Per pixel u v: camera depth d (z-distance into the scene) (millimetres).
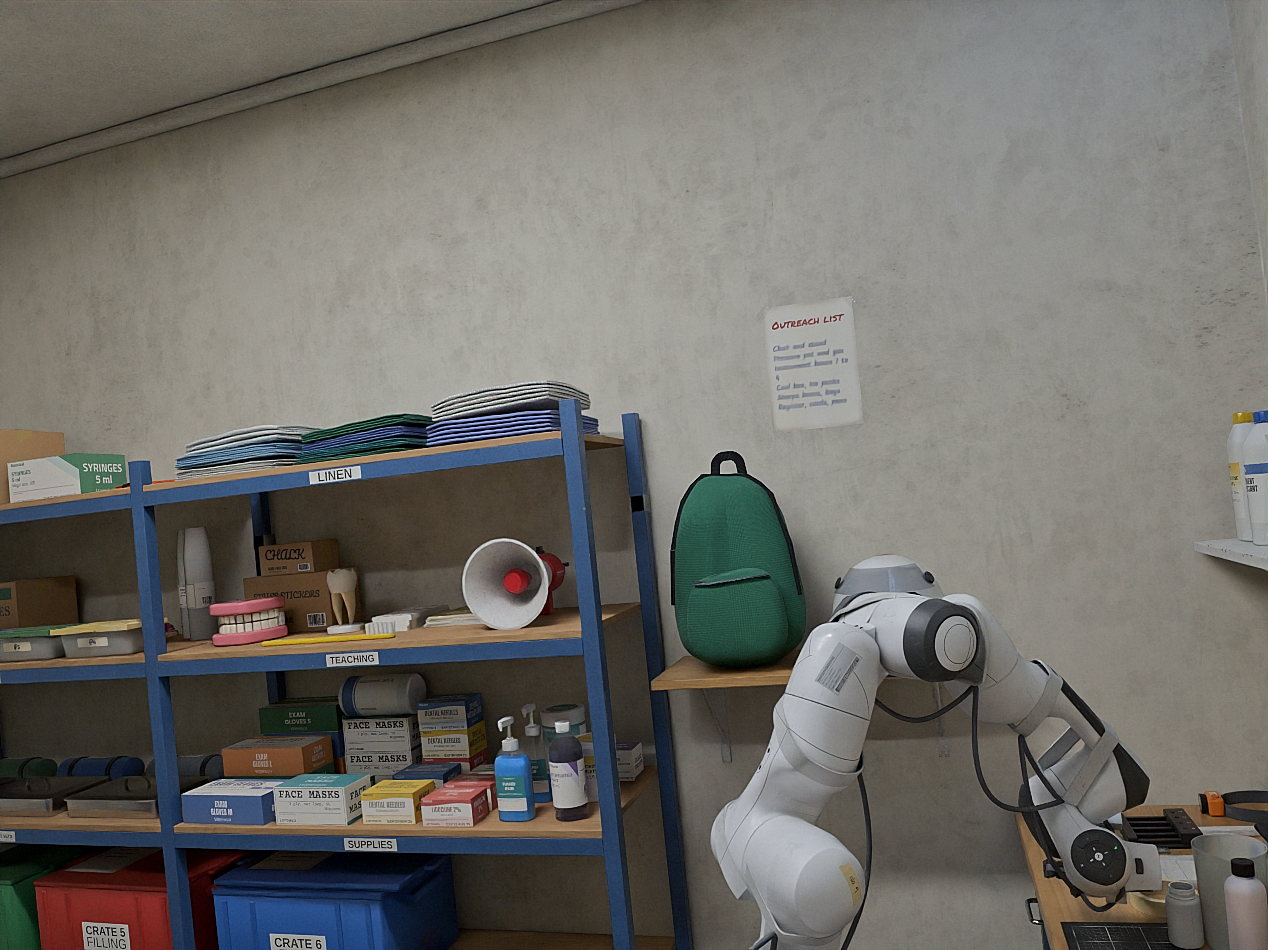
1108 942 1406
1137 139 1983
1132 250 1987
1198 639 1948
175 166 2721
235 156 2659
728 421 2242
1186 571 1955
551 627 1947
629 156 2315
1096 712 2005
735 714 2235
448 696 2353
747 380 2229
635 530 2258
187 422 2705
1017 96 2054
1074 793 1286
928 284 2109
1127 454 1989
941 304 2101
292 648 2055
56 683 2851
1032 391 2045
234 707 2655
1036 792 1325
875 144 2143
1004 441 2062
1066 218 2025
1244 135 1922
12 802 2355
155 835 2164
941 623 1133
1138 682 1982
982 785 1220
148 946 2240
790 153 2200
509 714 2406
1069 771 1321
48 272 2863
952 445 2094
